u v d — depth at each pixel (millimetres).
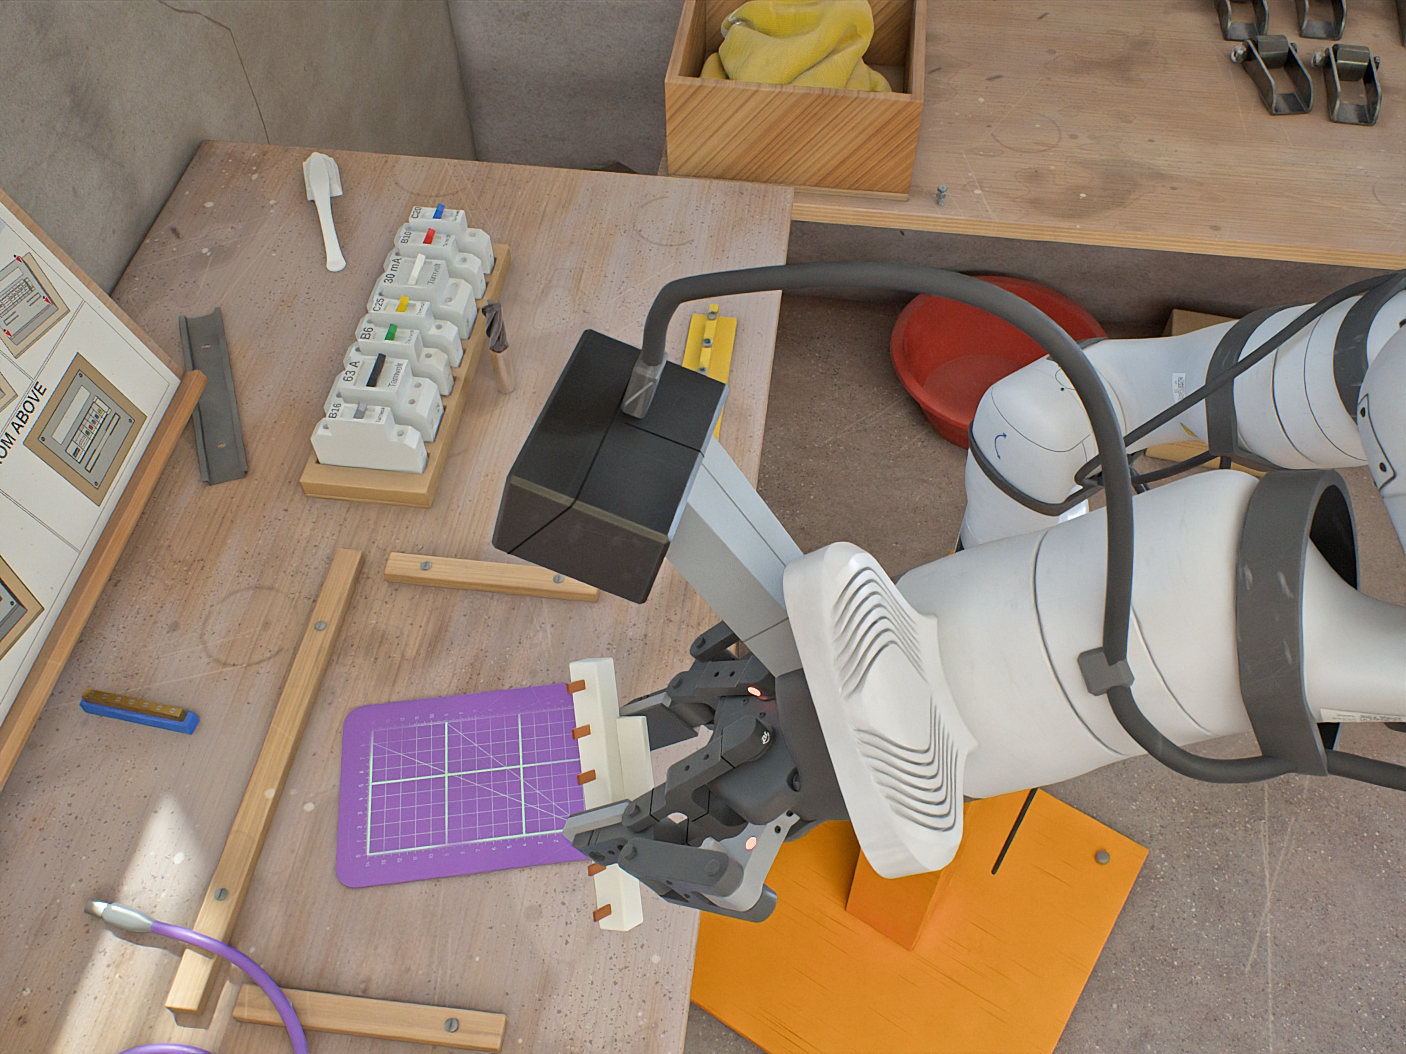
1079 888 1666
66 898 775
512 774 827
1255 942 1638
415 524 954
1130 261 2224
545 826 805
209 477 975
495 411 1025
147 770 828
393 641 891
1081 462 840
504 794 818
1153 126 1373
